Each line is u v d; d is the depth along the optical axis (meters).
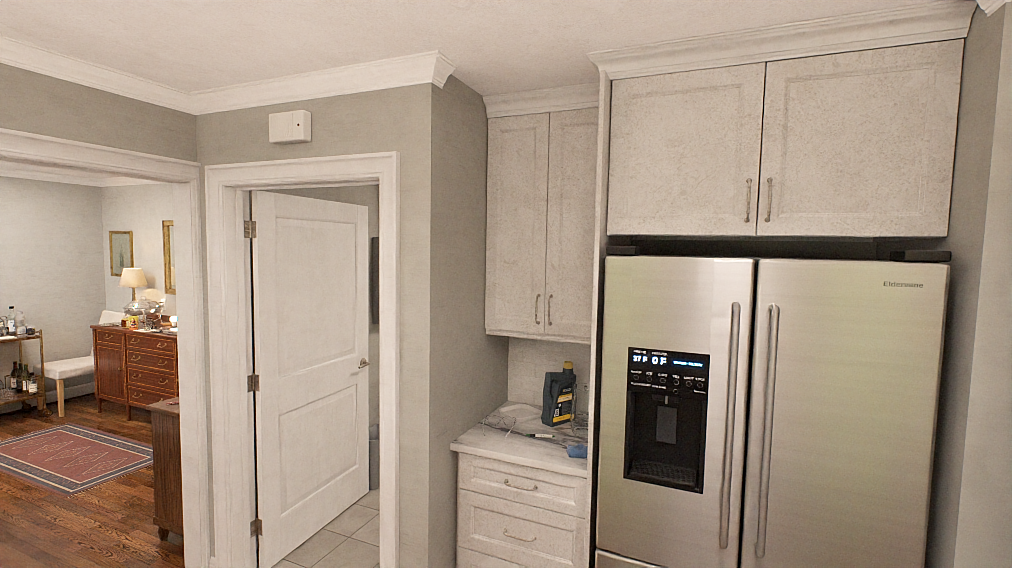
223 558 2.396
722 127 1.581
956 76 1.335
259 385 2.441
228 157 2.231
